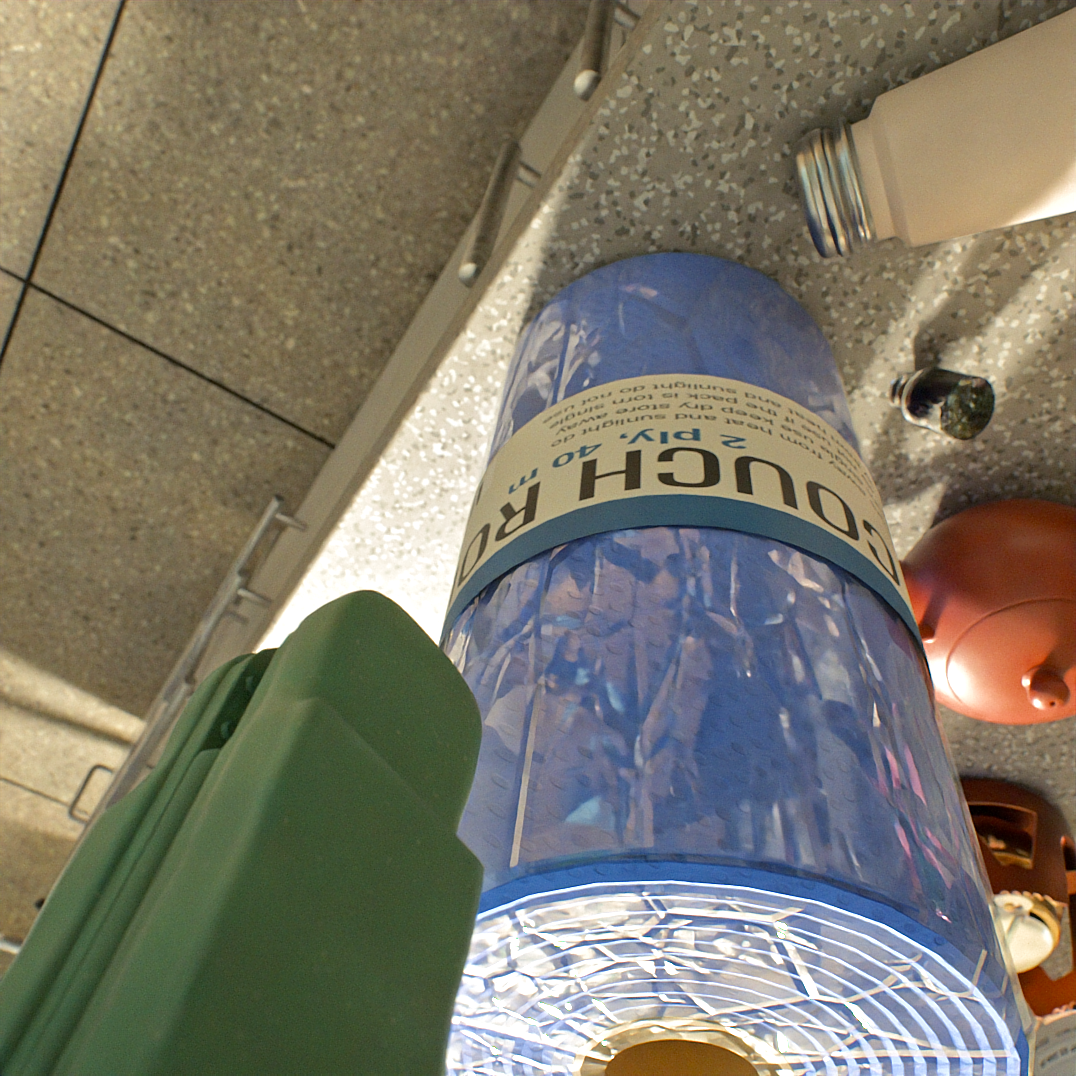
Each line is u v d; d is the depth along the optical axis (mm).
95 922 102
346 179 1276
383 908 104
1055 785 509
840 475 283
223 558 1645
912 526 431
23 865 2170
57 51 1222
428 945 106
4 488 1603
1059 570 374
